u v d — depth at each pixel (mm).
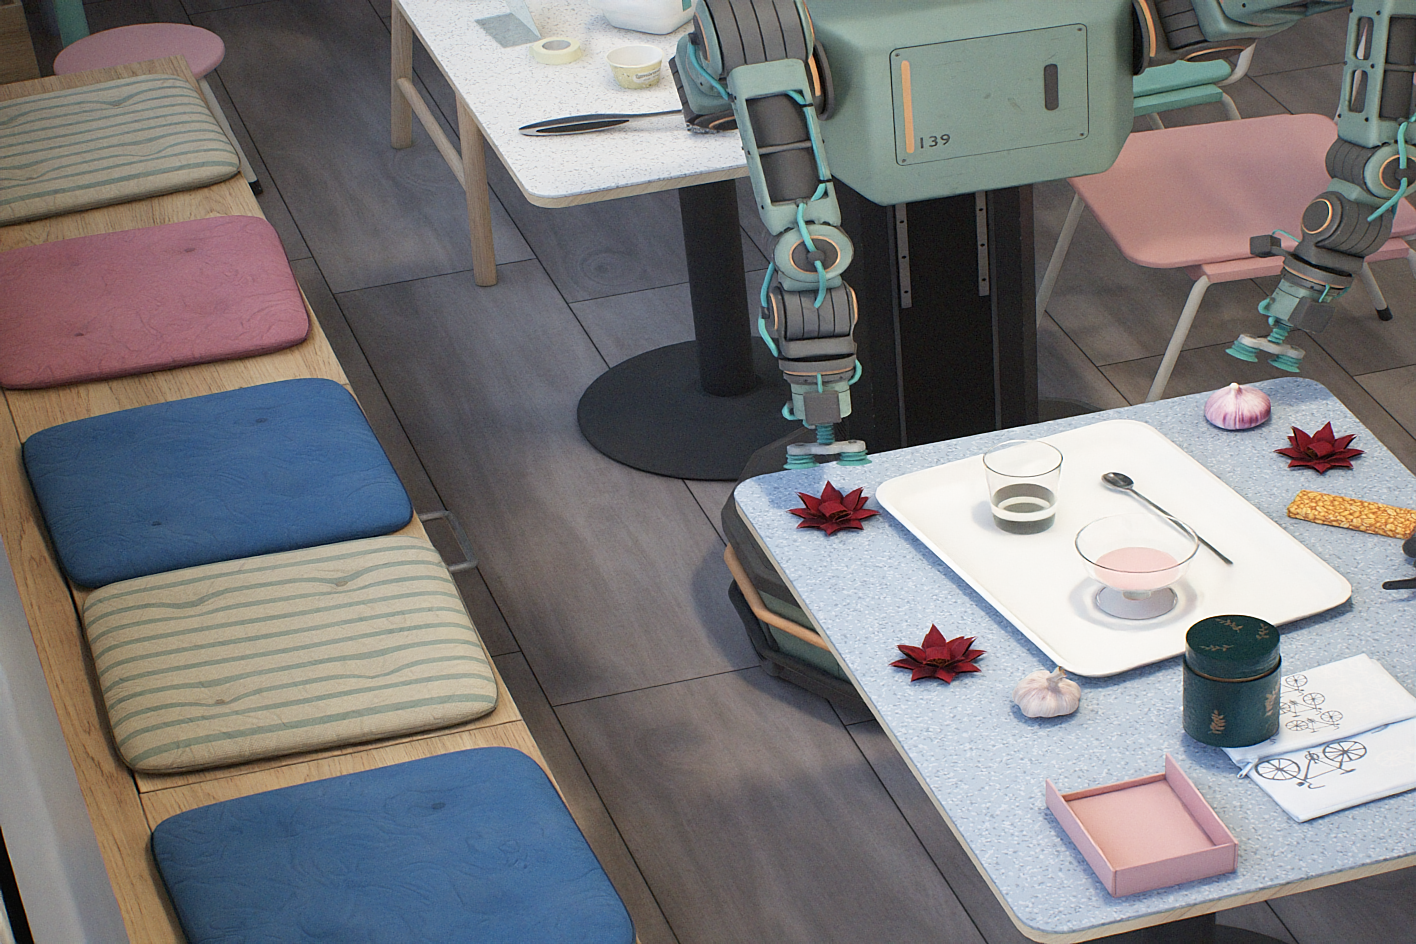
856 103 3417
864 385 3941
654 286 4969
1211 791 2841
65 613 3628
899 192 3504
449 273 5040
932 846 3819
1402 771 2830
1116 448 3308
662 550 4371
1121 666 2971
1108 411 3373
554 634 4223
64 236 4381
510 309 4936
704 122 3407
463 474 4556
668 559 4352
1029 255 3868
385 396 4744
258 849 3204
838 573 3155
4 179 4458
